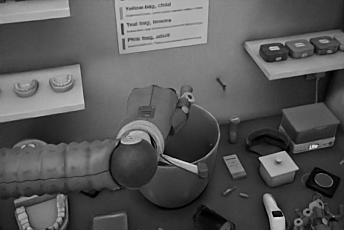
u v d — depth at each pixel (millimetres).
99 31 1276
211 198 1339
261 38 1455
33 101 1155
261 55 1351
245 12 1378
